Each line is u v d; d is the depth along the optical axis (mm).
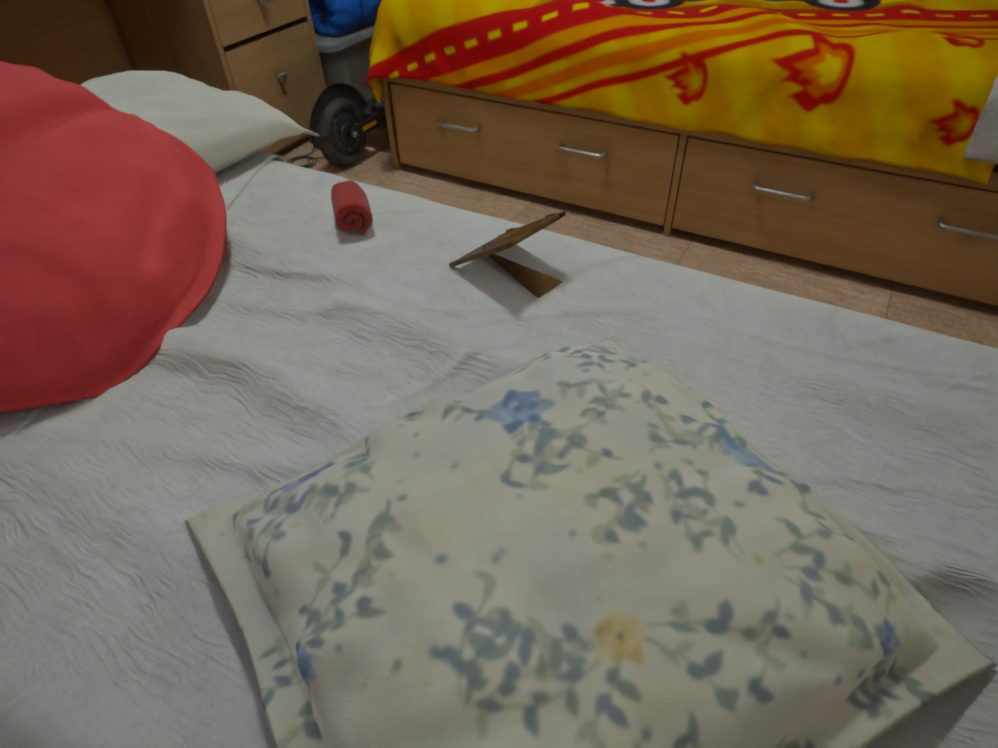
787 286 1584
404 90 1911
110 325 720
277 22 2028
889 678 440
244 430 681
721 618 402
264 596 496
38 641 517
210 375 730
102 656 505
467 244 943
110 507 593
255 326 812
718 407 685
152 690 487
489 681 361
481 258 914
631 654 377
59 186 715
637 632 385
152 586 544
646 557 424
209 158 1067
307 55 2175
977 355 733
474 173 1971
